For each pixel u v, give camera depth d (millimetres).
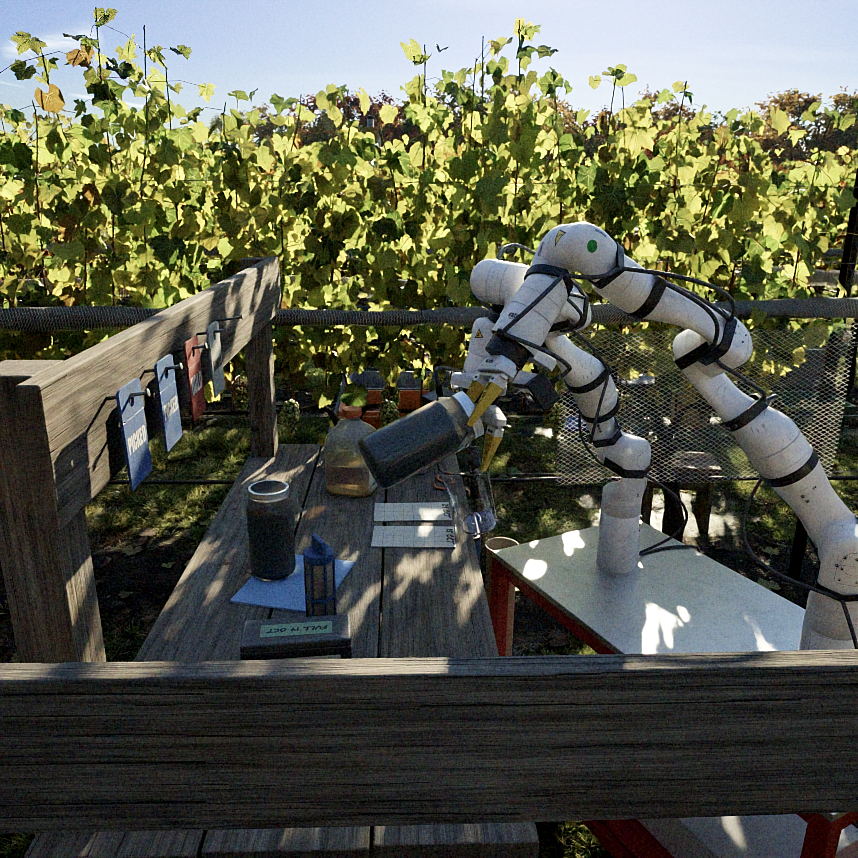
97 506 3654
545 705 539
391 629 1211
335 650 1025
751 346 1194
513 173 5124
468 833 826
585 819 573
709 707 545
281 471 1887
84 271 2572
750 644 1482
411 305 2512
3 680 518
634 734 550
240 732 536
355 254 2449
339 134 2390
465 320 2402
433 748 547
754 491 1320
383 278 2759
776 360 2439
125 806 552
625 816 573
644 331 2576
